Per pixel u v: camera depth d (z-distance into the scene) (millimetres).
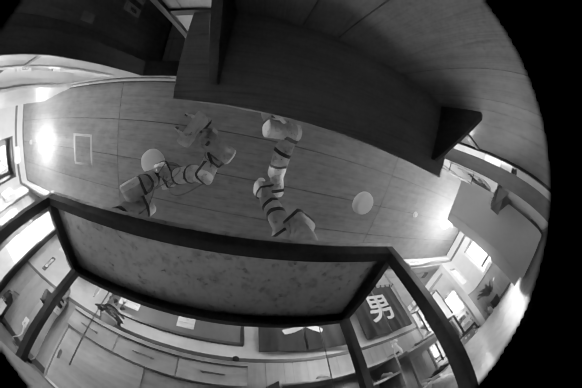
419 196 2183
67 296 889
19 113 1312
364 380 278
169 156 1973
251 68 398
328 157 1988
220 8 229
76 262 482
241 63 393
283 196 2158
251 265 450
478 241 1000
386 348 1054
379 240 2452
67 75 1061
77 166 1973
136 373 510
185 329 1170
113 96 1669
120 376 441
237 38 367
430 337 730
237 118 1839
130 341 674
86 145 1866
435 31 124
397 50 274
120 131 1838
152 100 1732
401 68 347
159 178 1008
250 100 429
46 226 2449
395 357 742
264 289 487
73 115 1689
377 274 446
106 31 659
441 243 2641
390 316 1405
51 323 557
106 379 371
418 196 2183
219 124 1859
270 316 546
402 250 2581
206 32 357
